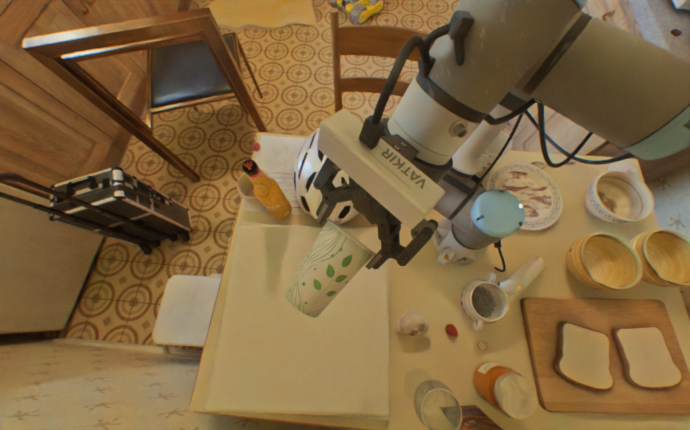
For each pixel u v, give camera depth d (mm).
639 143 197
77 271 1272
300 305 309
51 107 1170
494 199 467
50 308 1172
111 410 587
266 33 1973
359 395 526
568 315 577
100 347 1173
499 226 450
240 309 582
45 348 1069
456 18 145
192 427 545
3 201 991
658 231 584
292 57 1888
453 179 473
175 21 783
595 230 661
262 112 1721
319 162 575
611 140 213
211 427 552
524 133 1414
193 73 1235
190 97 1199
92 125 1349
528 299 588
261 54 1899
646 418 527
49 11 1140
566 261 609
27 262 1077
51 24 1147
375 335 564
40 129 1138
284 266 615
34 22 1094
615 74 185
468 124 186
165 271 1371
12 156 1058
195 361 1081
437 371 556
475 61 157
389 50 818
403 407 535
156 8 1680
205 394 531
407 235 658
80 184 1012
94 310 1306
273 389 530
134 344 1238
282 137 759
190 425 553
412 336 579
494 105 181
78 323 1286
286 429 574
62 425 507
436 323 588
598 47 186
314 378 537
